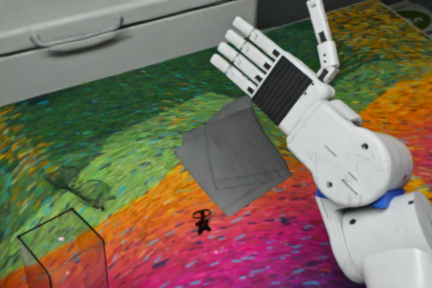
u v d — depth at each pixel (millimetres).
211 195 674
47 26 918
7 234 642
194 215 652
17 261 611
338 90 842
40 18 926
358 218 417
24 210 670
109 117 811
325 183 411
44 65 984
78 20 935
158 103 835
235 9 1091
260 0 1866
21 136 783
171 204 667
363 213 418
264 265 592
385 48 932
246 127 740
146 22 1023
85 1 972
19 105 843
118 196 682
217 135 753
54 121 808
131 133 779
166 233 632
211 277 582
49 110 830
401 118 782
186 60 930
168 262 600
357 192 389
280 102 494
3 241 634
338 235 420
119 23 952
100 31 930
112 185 698
